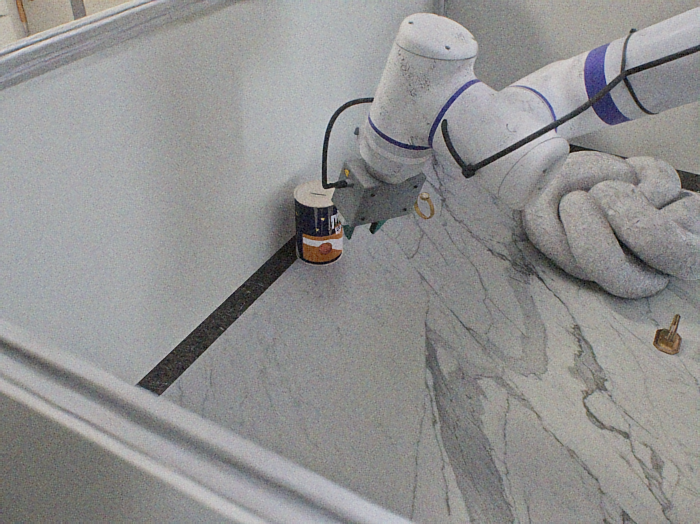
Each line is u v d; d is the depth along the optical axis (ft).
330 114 4.653
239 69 3.531
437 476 3.150
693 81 2.273
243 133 3.754
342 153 5.036
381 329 3.960
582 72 2.551
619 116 2.542
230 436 0.989
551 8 5.416
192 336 3.884
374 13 4.782
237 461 0.960
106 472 1.019
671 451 3.294
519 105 2.486
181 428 1.000
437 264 4.486
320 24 4.145
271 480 0.941
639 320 4.072
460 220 4.925
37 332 2.823
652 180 4.214
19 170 2.489
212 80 3.355
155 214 3.281
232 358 3.743
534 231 4.317
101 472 1.030
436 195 5.203
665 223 3.906
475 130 2.435
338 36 4.404
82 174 2.774
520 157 2.365
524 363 3.759
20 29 9.081
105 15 2.583
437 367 3.720
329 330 3.943
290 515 0.888
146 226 3.248
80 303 3.002
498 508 3.021
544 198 4.289
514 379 3.659
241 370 3.671
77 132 2.681
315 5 4.021
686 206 4.086
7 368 1.089
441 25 2.547
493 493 3.083
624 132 5.676
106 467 1.007
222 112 3.515
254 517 0.884
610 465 3.220
